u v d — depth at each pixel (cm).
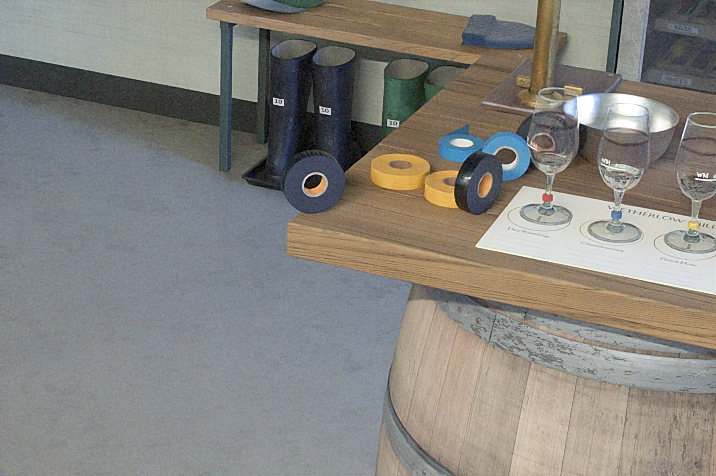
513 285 192.4
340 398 362.6
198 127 504.6
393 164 215.1
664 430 198.5
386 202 207.8
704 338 185.7
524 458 204.9
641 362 197.1
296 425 351.6
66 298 399.3
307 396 362.7
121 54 509.7
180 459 337.7
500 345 204.9
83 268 414.3
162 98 509.8
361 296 407.3
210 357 376.4
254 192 461.9
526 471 205.1
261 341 384.3
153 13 500.0
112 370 369.1
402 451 222.3
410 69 452.9
